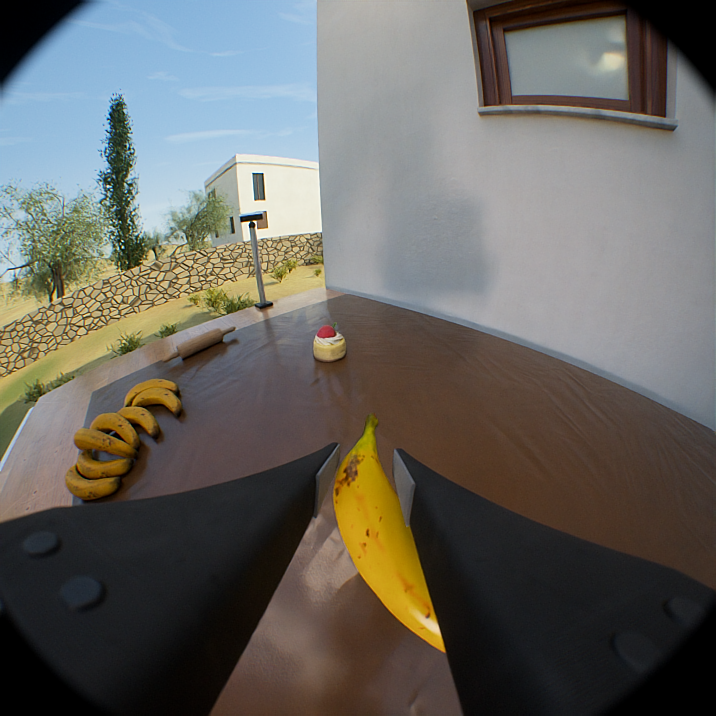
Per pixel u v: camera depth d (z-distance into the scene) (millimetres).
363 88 650
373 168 836
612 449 241
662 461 176
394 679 77
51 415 301
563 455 262
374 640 113
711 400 206
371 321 723
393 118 661
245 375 483
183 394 421
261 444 324
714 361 194
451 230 745
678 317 277
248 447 317
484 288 748
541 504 208
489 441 311
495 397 396
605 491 188
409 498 64
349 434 343
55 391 386
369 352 557
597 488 197
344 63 613
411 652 99
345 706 57
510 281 671
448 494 53
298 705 55
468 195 644
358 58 564
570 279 522
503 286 695
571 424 310
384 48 479
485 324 796
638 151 203
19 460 164
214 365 521
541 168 440
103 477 207
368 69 579
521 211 550
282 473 61
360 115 737
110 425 274
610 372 497
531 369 467
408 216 837
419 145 663
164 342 655
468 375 462
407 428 349
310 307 861
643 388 409
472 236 702
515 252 621
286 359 538
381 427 354
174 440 314
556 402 364
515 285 663
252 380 467
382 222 932
